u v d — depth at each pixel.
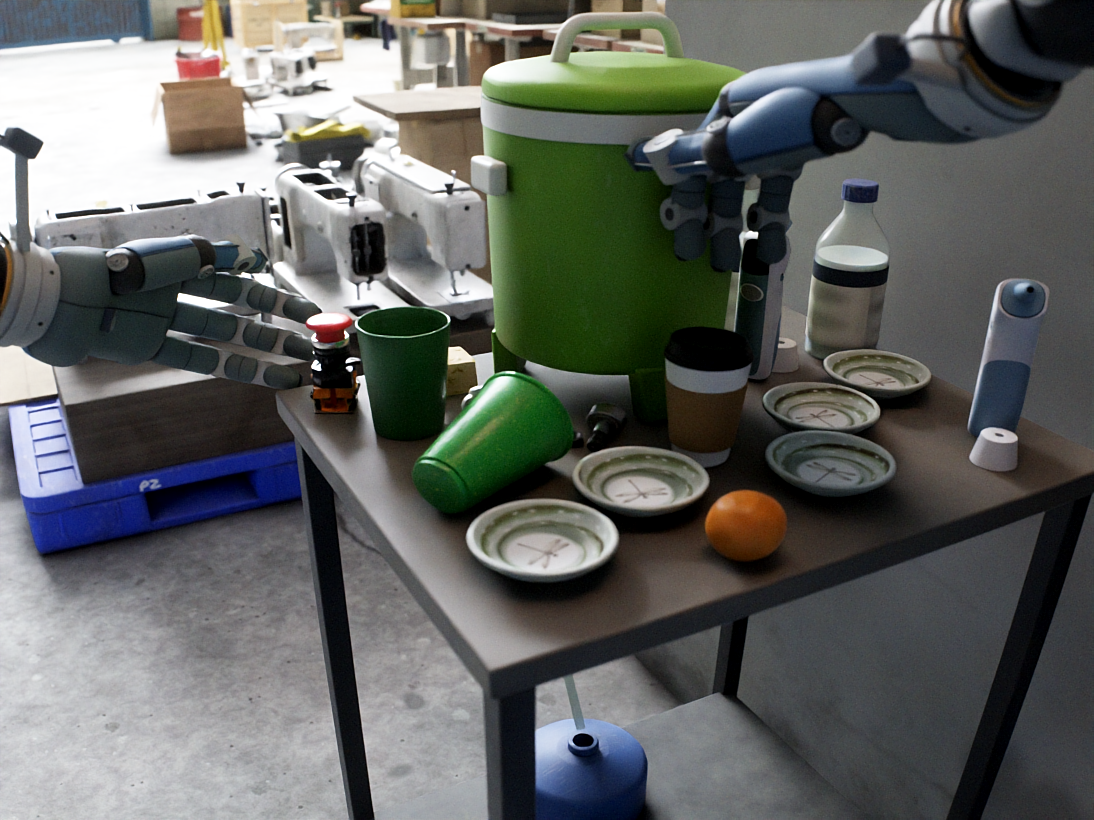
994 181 0.932
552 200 0.792
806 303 1.207
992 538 1.032
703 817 1.200
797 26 1.107
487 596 0.655
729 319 1.027
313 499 0.968
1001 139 0.913
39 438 2.219
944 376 1.044
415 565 0.686
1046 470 0.812
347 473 0.799
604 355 0.847
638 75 0.760
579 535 0.704
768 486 0.787
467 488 0.720
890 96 0.558
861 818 1.194
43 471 2.083
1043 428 0.882
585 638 0.617
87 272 0.780
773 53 1.152
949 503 0.764
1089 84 0.819
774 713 1.456
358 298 2.182
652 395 0.868
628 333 0.836
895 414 0.906
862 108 0.576
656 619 0.635
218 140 5.906
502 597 0.654
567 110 0.754
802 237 1.186
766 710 1.472
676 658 1.673
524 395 0.762
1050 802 1.026
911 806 1.229
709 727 1.343
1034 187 0.895
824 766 1.375
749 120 0.628
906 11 0.970
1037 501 0.785
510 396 0.760
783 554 0.701
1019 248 0.925
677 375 0.775
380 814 1.199
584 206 0.785
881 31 1.005
